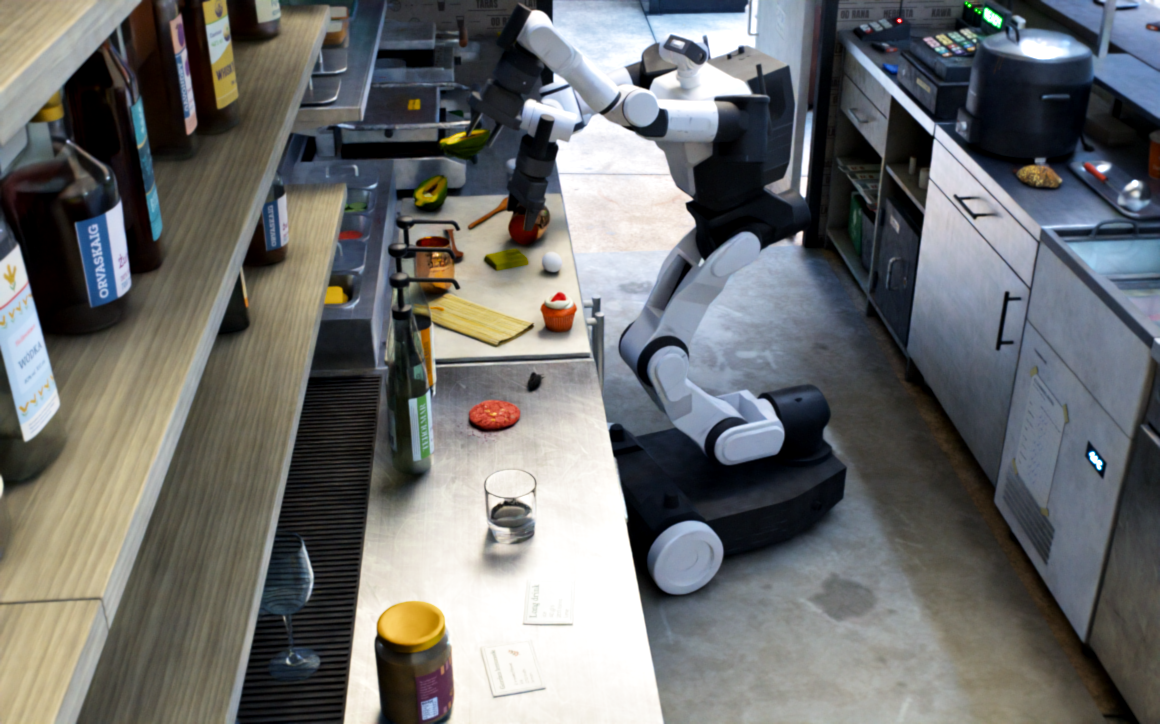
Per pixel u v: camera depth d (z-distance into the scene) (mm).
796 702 3045
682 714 3009
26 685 750
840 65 5045
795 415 3571
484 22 4847
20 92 712
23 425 915
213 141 1596
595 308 3128
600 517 2145
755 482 3552
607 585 1988
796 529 3552
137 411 1023
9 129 693
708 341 4655
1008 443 3510
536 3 4831
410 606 1725
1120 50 3988
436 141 3405
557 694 1779
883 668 3148
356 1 2989
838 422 4162
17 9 839
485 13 4832
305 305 1927
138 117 1195
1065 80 3544
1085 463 3058
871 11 4955
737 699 3053
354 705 1759
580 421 2416
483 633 1890
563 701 1767
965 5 4908
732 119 2852
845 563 3513
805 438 3609
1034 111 3580
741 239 3211
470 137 2758
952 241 3870
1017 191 3464
